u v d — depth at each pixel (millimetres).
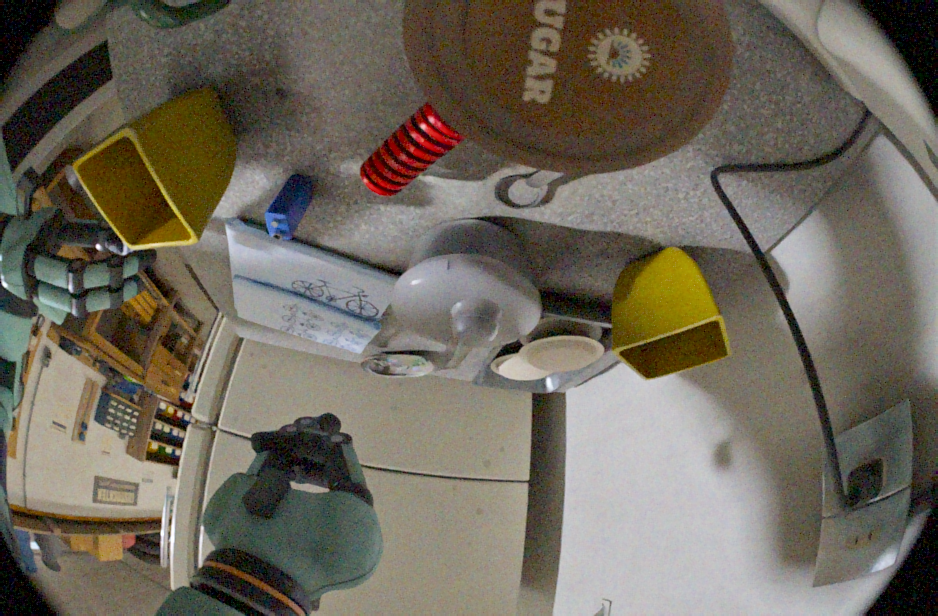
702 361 241
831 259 163
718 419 276
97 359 1258
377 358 504
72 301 150
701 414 303
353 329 389
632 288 243
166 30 90
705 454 277
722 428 266
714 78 61
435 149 166
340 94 162
